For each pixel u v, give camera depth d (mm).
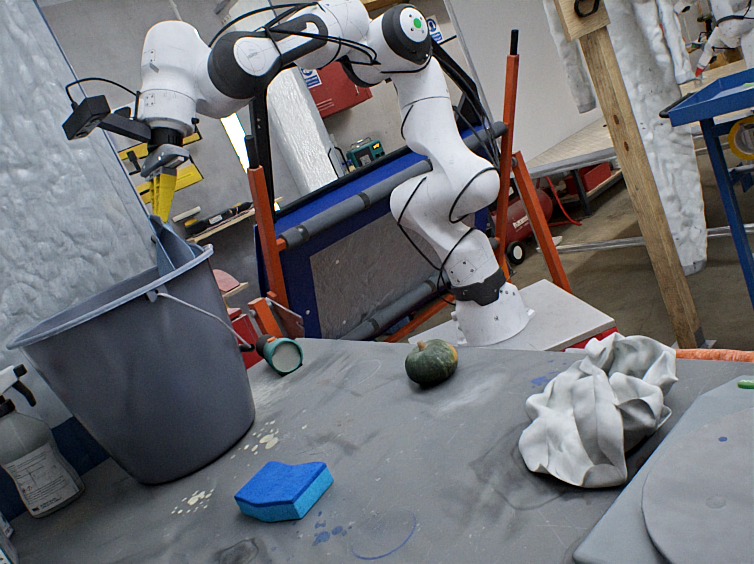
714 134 1726
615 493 503
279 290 1767
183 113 978
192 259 951
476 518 545
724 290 2687
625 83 2174
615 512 420
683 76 2017
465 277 1322
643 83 2199
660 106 2206
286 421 927
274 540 644
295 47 1039
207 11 3688
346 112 4229
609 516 419
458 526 545
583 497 514
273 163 3893
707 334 2414
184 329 842
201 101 1034
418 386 849
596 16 2029
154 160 978
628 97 2149
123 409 824
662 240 2233
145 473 878
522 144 3536
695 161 2230
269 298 1783
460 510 565
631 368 602
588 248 3317
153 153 985
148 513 828
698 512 375
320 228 1769
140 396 821
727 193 1772
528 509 528
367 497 647
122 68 3391
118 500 911
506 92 2203
